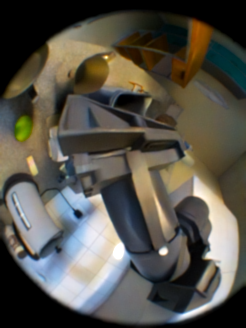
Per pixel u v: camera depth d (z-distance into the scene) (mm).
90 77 150
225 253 217
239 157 1309
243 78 350
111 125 73
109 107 75
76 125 57
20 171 124
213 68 610
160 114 1180
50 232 127
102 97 201
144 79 377
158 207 62
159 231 53
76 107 63
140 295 112
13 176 93
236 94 727
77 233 318
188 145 1375
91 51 95
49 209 303
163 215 61
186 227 88
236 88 594
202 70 882
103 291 151
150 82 438
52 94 119
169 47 666
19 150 103
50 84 92
